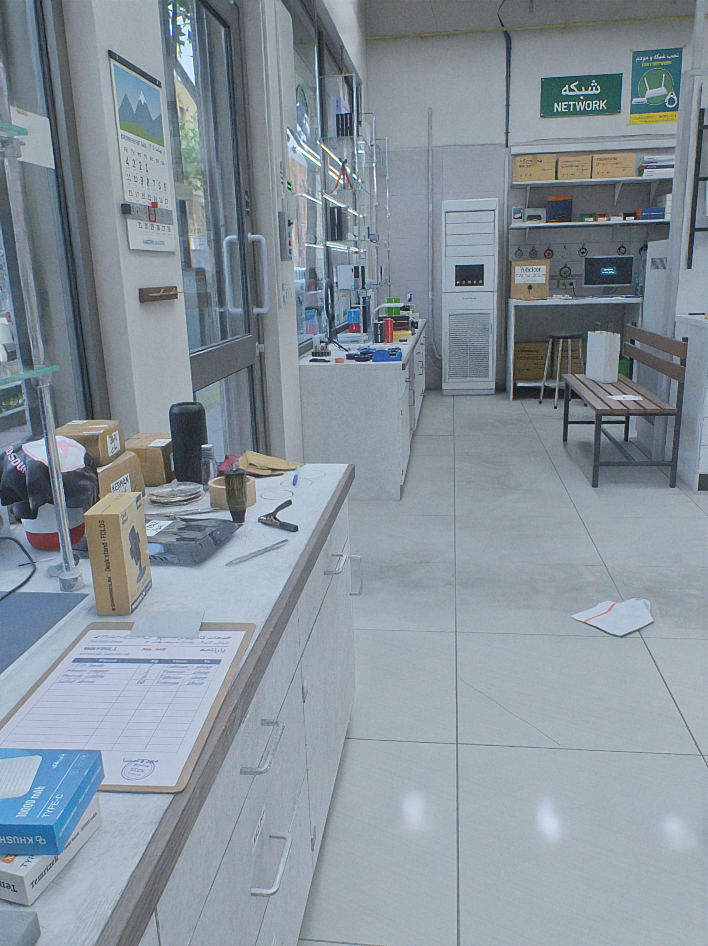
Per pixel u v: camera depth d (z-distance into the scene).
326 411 3.761
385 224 6.921
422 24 6.431
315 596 1.376
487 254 6.581
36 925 0.511
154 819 0.628
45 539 1.249
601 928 1.325
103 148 1.645
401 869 1.475
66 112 1.595
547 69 6.406
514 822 1.589
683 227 4.022
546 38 6.342
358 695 2.088
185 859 0.702
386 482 3.825
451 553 3.109
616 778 1.715
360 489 3.853
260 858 0.982
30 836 0.547
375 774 1.757
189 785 0.669
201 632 0.949
